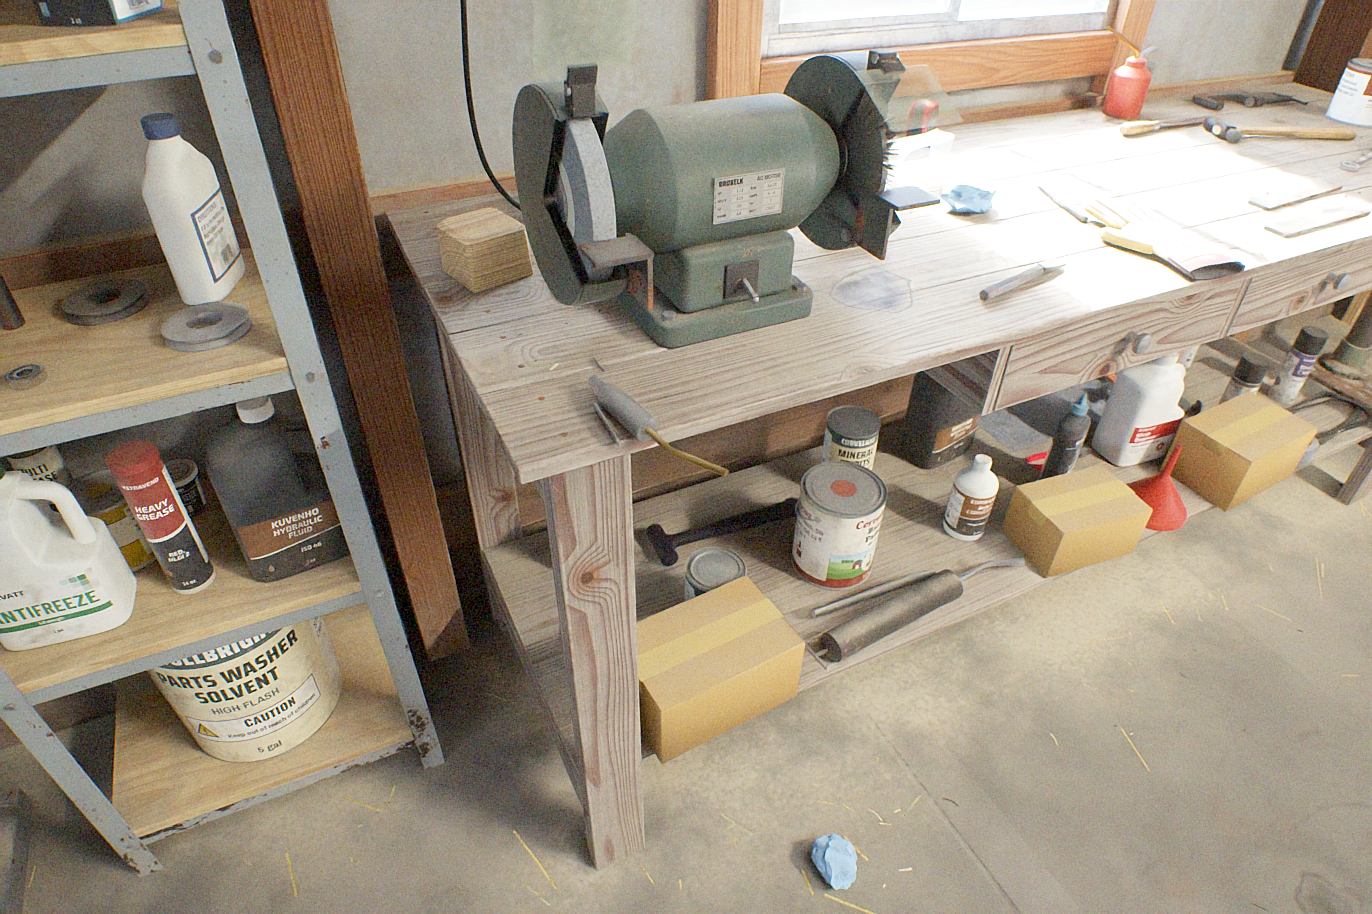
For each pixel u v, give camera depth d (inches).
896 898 52.68
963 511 64.79
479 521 63.39
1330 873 53.82
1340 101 70.08
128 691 58.23
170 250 39.58
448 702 63.82
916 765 60.26
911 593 59.08
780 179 35.06
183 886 52.11
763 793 58.37
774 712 63.70
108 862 53.10
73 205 44.11
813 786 58.85
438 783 58.45
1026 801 58.07
